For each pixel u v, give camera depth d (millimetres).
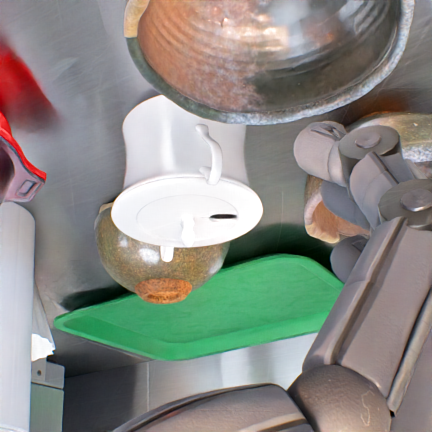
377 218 111
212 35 340
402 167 118
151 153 414
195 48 338
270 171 534
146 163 411
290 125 476
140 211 422
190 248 544
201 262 557
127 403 1049
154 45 316
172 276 551
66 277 718
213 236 461
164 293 578
